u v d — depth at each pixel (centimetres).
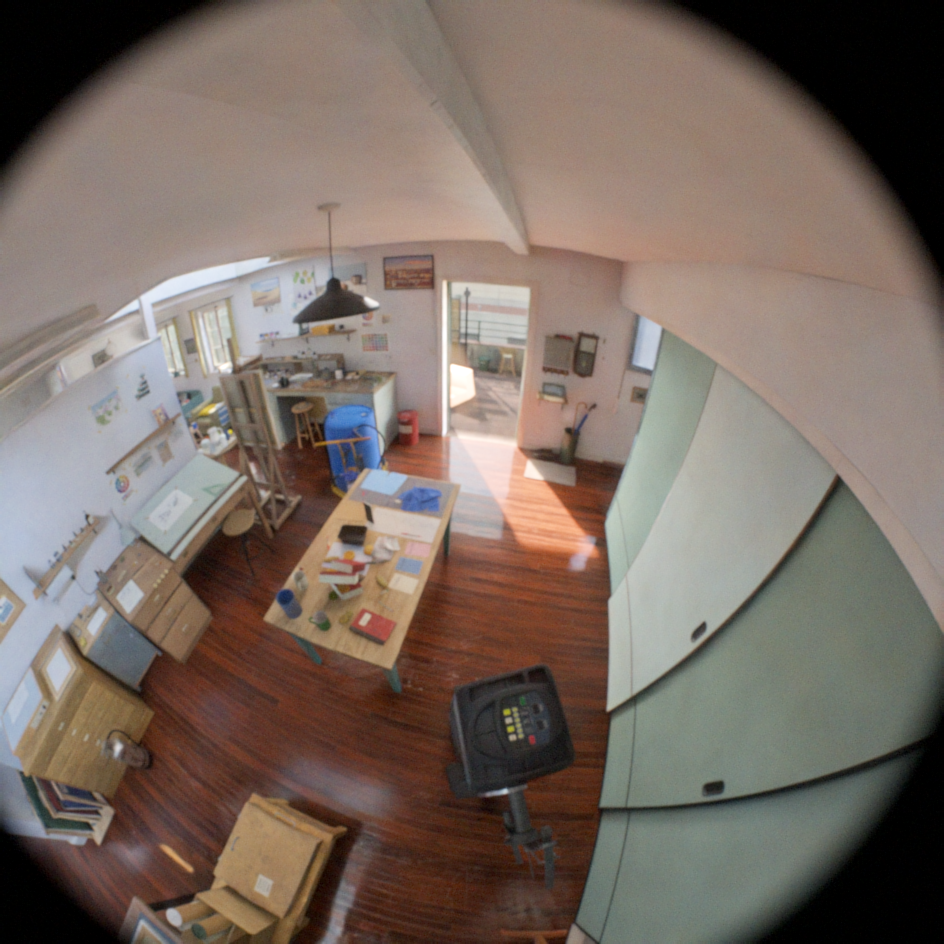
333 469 338.2
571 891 75.7
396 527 220.5
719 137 11.9
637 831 77.3
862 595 28.1
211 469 258.6
